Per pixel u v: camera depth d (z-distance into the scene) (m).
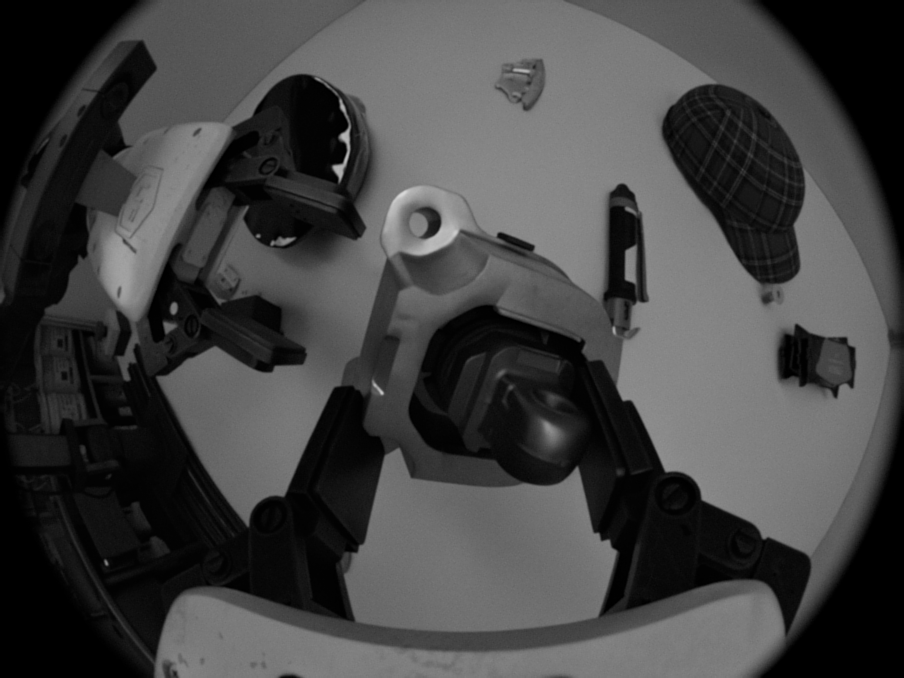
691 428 0.271
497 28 0.355
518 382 0.081
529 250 0.120
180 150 0.099
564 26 0.335
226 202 0.131
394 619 0.309
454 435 0.118
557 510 0.292
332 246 0.361
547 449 0.065
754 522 0.234
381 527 0.323
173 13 0.159
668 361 0.283
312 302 0.360
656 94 0.302
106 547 0.453
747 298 0.266
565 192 0.317
